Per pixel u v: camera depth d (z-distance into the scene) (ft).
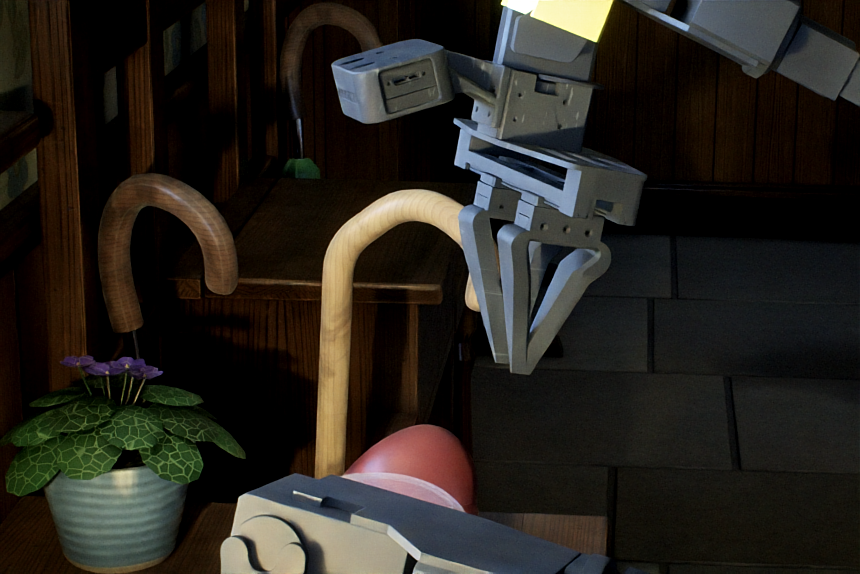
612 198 3.123
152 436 4.257
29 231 4.834
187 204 4.816
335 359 4.997
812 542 10.759
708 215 16.582
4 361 4.896
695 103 16.377
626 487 11.436
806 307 14.800
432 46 3.177
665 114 16.412
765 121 16.396
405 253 5.996
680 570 10.384
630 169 3.190
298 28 7.364
